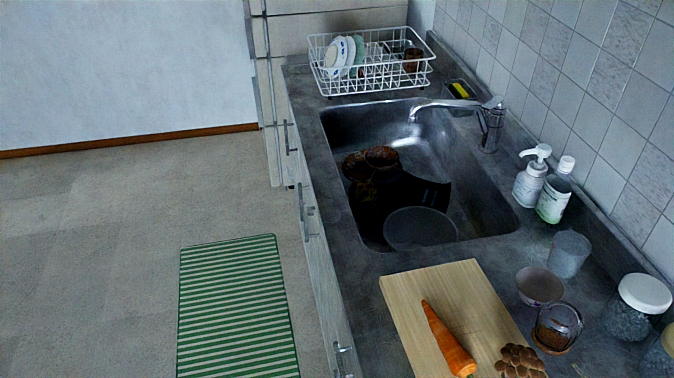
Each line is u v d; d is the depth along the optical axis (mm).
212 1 2596
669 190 910
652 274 952
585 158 1132
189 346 1921
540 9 1226
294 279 2189
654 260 969
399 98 1692
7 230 2446
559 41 1168
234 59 2827
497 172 1360
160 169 2835
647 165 954
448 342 874
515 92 1391
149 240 2385
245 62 2852
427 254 1121
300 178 1882
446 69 1790
